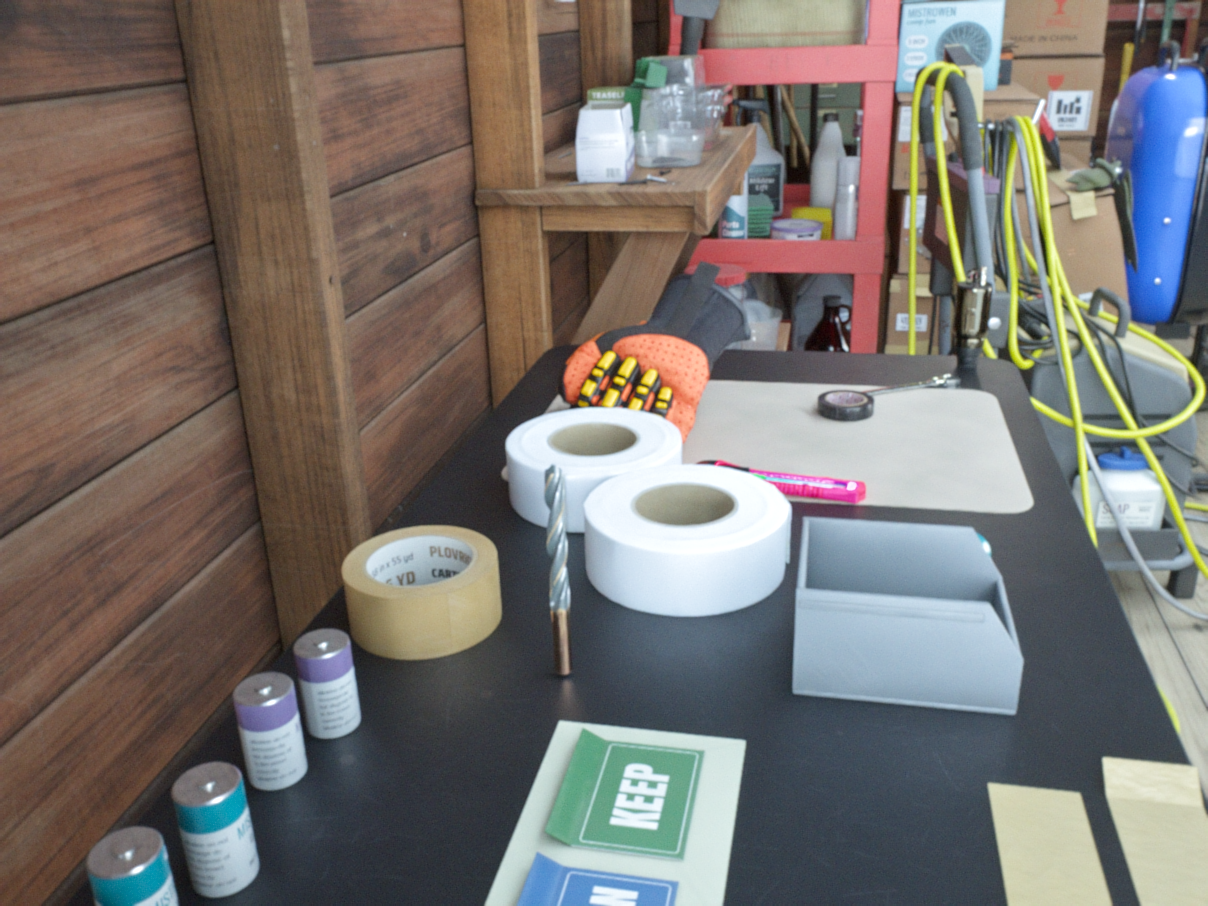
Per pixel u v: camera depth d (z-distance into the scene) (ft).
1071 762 2.040
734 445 3.539
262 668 3.198
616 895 1.766
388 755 2.130
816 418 3.740
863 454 3.432
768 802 1.967
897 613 2.142
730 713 2.217
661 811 1.945
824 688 2.246
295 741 2.043
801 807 1.952
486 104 4.671
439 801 2.001
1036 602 2.576
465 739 2.168
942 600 2.119
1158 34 17.334
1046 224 6.426
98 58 2.364
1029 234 8.256
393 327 4.021
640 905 1.744
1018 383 4.012
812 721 2.183
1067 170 8.806
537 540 2.967
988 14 8.378
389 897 1.788
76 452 2.361
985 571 2.426
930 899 1.743
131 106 2.484
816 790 1.992
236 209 2.777
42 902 2.328
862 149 7.309
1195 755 5.728
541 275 4.913
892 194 9.524
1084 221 7.936
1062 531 2.908
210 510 2.888
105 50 2.384
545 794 2.005
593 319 5.083
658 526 2.627
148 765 2.675
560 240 6.352
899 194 8.726
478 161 4.774
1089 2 10.278
